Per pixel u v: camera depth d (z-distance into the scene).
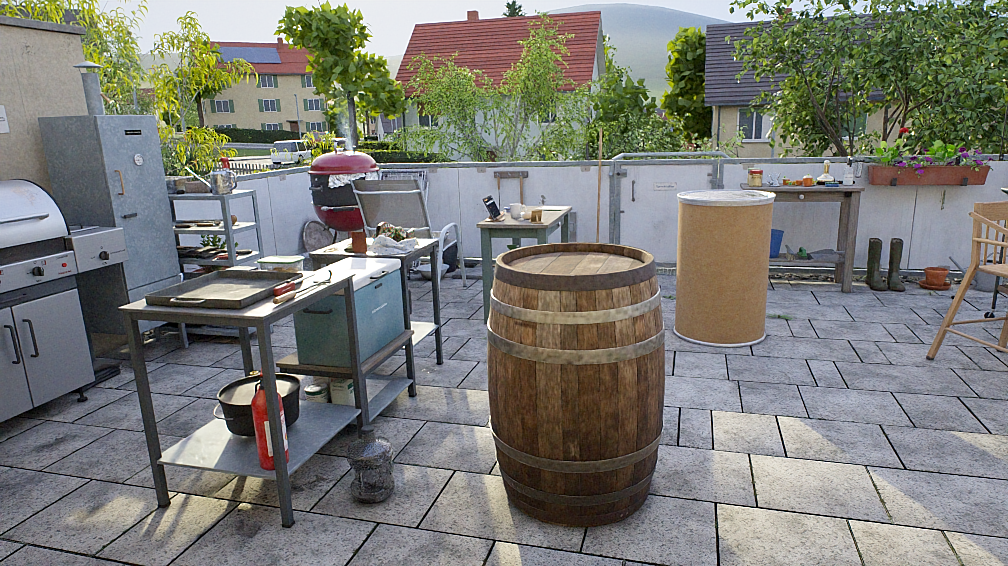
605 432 2.129
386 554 2.160
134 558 2.183
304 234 6.288
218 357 4.085
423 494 2.500
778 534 2.196
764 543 2.152
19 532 2.346
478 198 6.238
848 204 5.170
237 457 2.424
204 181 4.134
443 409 3.235
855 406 3.119
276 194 5.946
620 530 2.243
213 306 2.223
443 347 4.127
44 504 2.519
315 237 6.500
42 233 3.163
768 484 2.491
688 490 2.468
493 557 2.126
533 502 2.288
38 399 3.180
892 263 5.152
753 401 3.209
